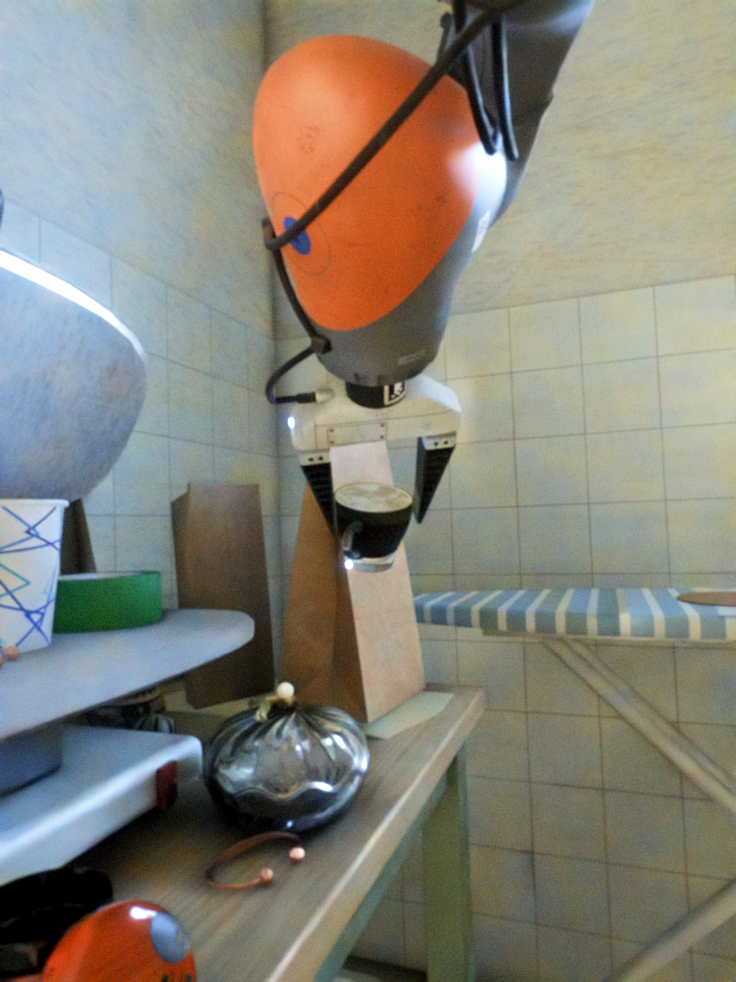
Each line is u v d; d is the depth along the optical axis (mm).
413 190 336
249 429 1531
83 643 505
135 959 260
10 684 372
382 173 325
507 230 1482
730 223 1324
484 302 1495
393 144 319
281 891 393
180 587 845
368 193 330
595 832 1366
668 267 1362
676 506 1334
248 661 845
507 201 417
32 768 441
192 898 389
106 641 510
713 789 990
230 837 464
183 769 514
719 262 1329
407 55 331
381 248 356
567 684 1396
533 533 1431
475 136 353
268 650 866
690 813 1306
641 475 1359
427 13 1567
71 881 316
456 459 1497
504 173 396
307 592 762
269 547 1594
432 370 1524
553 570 1414
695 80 1356
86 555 817
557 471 1418
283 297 1678
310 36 1677
